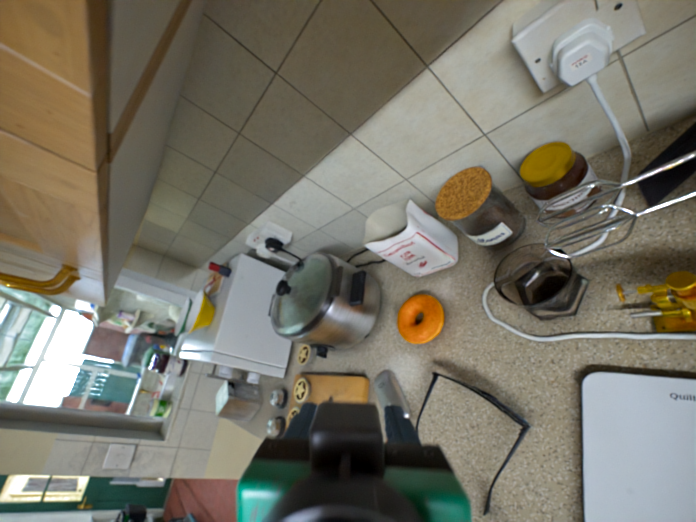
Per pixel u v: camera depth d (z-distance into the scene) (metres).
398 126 0.477
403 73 0.401
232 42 0.406
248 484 0.101
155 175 0.687
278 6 0.357
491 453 0.435
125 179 0.300
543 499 0.373
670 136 0.388
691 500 0.277
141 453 1.137
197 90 0.487
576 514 0.346
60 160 0.186
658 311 0.327
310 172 0.618
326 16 0.357
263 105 0.489
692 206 0.351
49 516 3.553
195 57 0.436
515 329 0.459
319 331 0.663
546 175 0.399
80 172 0.194
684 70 0.339
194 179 0.720
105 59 0.131
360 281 0.636
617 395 0.338
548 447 0.385
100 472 1.060
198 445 1.254
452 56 0.371
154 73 0.235
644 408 0.319
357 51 0.386
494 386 0.461
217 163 0.648
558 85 0.378
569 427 0.375
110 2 0.114
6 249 0.424
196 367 1.295
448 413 0.505
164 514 4.163
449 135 0.474
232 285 0.902
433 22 0.342
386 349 0.663
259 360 0.915
